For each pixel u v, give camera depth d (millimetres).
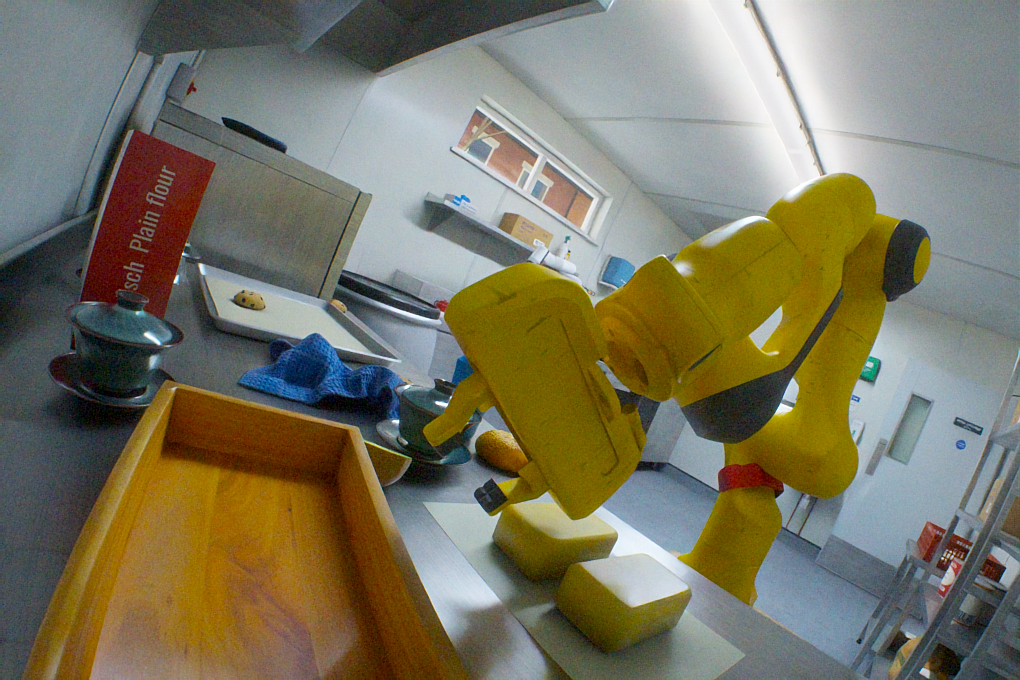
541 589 333
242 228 896
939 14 1120
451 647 170
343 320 931
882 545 3546
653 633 318
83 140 440
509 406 267
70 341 283
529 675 237
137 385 264
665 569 364
